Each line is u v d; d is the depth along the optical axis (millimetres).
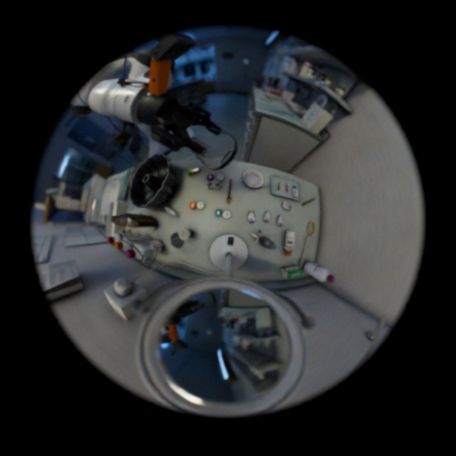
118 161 1221
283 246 324
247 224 330
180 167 346
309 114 148
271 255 322
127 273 169
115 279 113
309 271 255
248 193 336
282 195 332
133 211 337
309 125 187
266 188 337
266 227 329
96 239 184
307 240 323
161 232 330
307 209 331
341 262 168
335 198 235
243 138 1167
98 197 315
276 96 206
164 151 395
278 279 315
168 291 189
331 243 244
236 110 1242
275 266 319
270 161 575
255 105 224
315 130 190
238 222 330
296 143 331
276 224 329
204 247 326
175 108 67
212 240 327
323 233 302
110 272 119
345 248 166
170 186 290
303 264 306
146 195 327
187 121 89
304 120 201
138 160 1181
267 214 321
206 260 323
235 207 333
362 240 95
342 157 146
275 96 209
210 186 337
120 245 173
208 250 325
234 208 333
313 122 156
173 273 274
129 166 1181
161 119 63
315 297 168
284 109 225
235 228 329
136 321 55
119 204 280
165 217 334
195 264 323
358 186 107
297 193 333
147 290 155
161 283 210
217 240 310
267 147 446
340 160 163
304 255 320
